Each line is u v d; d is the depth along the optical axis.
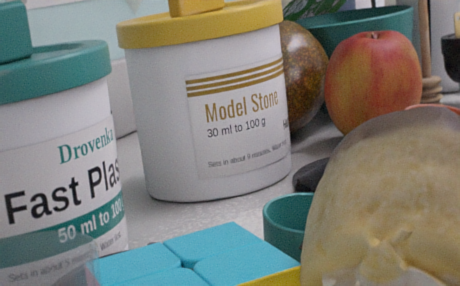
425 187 0.194
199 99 0.475
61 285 0.327
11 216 0.339
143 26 0.474
